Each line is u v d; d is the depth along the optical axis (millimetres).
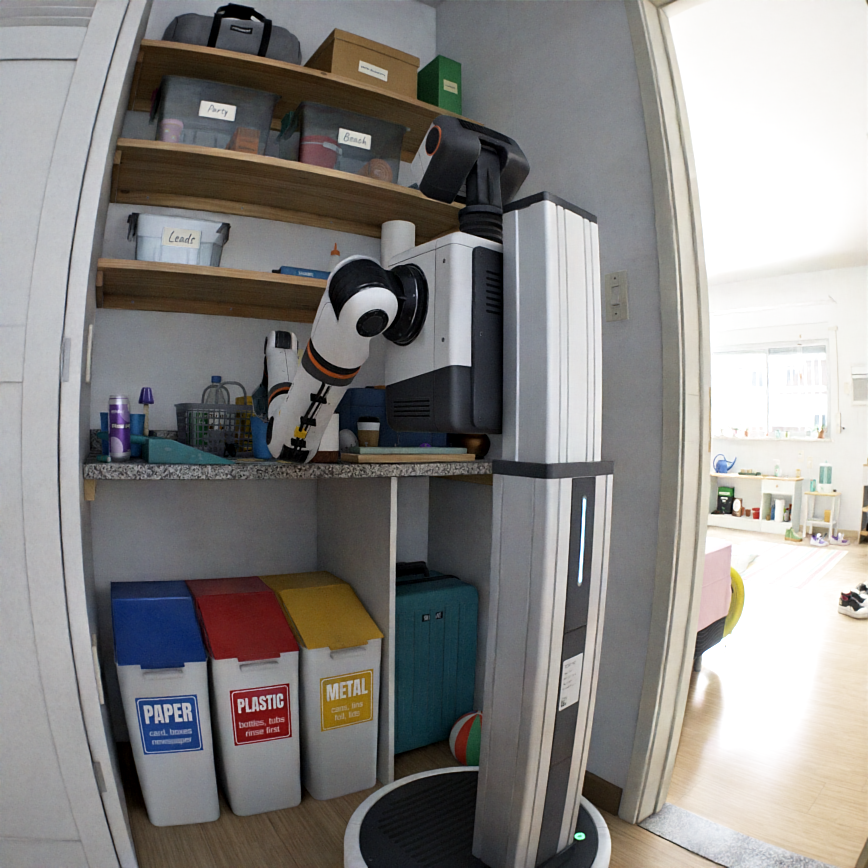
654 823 1190
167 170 1399
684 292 1206
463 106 1950
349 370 876
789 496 5342
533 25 1596
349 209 1808
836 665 1902
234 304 1701
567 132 1504
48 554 828
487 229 911
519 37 1661
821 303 4839
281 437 994
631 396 1343
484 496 1842
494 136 936
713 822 1129
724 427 6136
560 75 1510
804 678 1869
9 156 754
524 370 785
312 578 1689
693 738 1613
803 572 3546
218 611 1372
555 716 758
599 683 1386
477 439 1703
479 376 806
